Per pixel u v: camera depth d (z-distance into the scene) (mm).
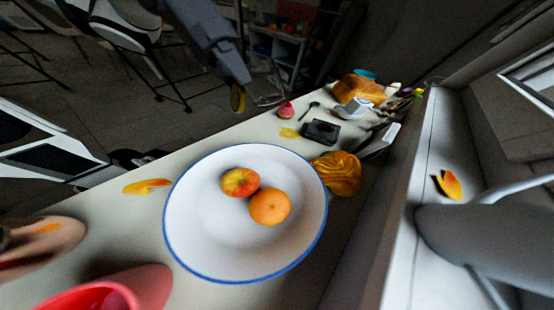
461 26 909
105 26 250
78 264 180
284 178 295
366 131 488
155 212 231
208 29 141
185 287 179
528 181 154
